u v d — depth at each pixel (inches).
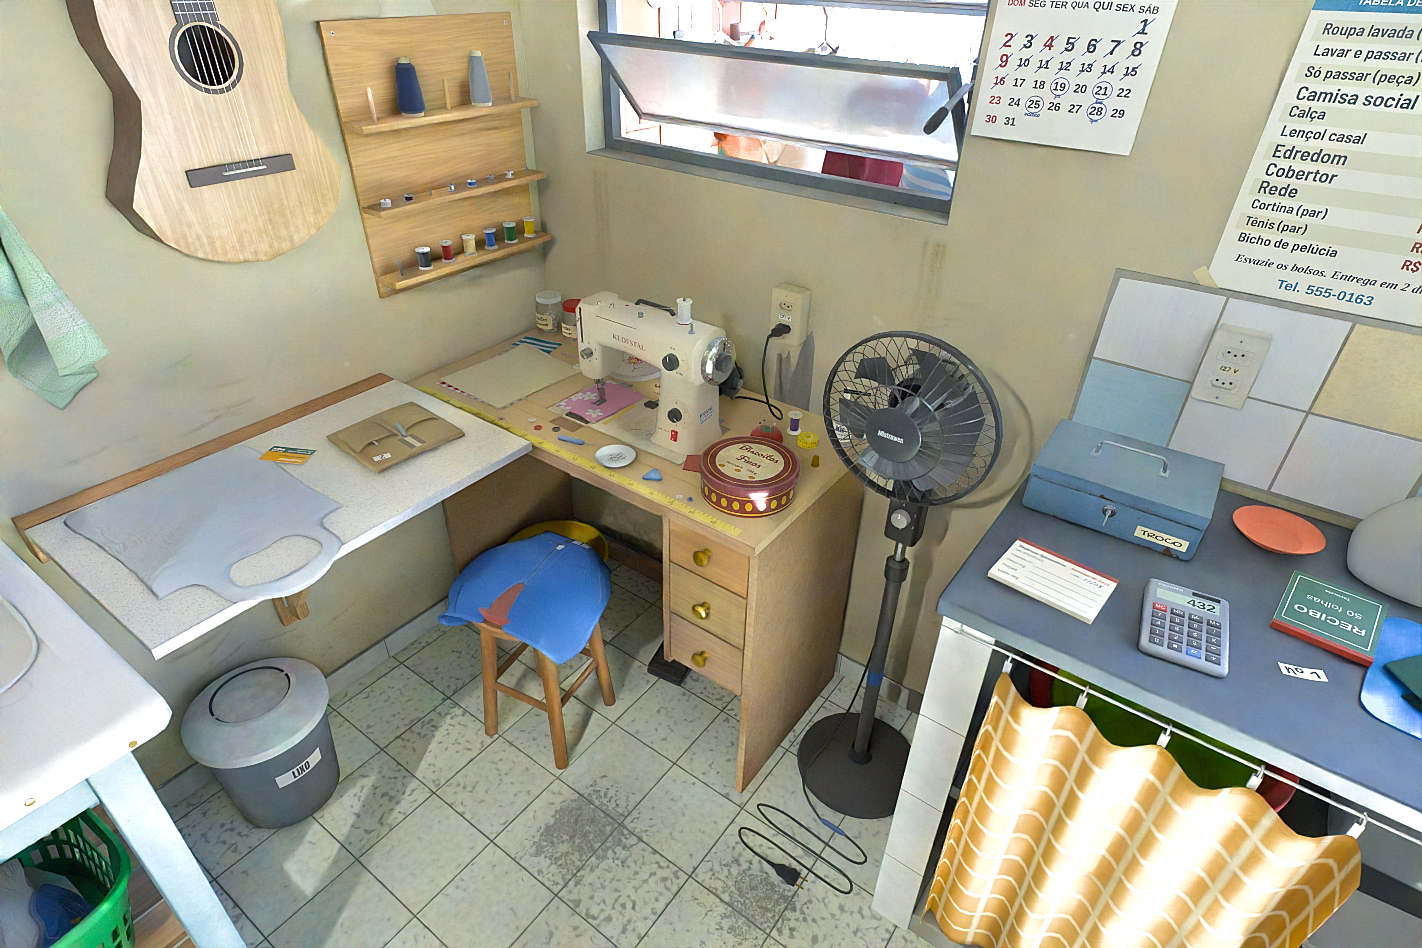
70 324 47.82
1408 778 35.10
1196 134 46.10
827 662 80.45
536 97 74.56
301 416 65.32
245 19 51.07
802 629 70.43
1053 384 57.38
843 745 75.08
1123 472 48.87
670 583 64.61
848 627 81.02
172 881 45.57
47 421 53.15
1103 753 40.87
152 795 42.67
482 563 69.72
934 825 55.07
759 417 69.97
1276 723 37.37
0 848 38.01
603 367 67.77
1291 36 42.00
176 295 56.76
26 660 41.06
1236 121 44.80
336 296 66.48
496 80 70.97
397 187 66.77
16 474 52.80
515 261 80.70
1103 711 57.57
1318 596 44.23
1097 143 48.60
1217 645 40.60
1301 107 42.84
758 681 65.81
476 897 64.32
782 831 69.33
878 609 77.44
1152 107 46.76
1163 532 46.88
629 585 95.66
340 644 79.55
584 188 75.99
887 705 81.34
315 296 65.01
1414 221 42.22
